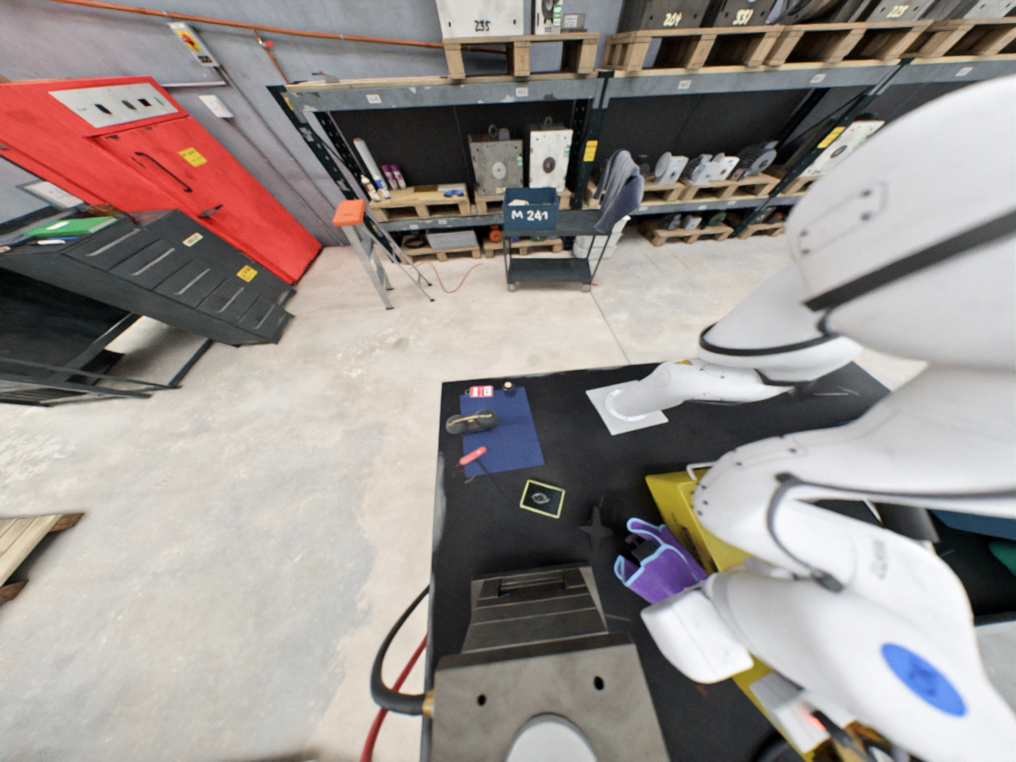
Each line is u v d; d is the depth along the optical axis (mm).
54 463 1363
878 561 148
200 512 1196
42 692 861
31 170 1335
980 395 106
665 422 591
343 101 1403
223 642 925
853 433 148
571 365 1699
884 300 103
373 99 1407
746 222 2543
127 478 1304
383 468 1303
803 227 145
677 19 1268
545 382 671
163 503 1225
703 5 1236
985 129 88
